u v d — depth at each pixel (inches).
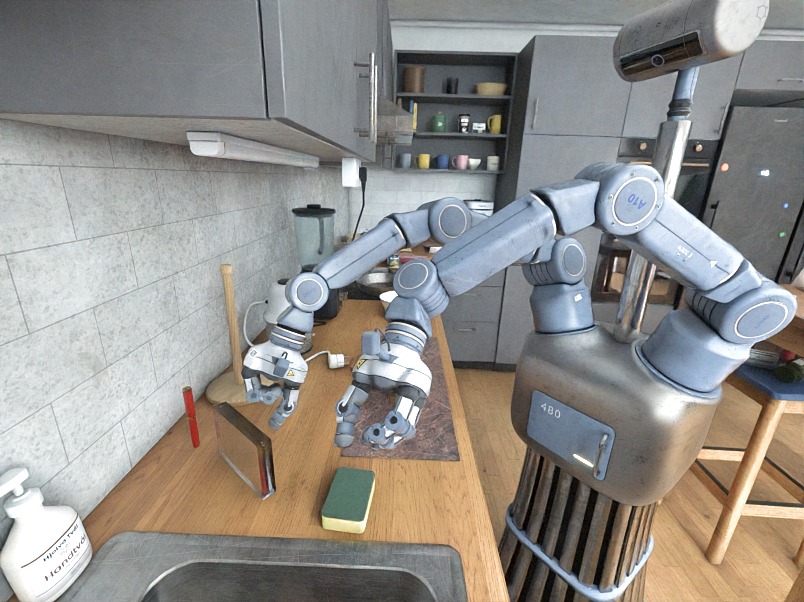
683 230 21.39
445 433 30.26
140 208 25.81
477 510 23.42
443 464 27.12
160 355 28.49
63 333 20.26
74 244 20.75
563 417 31.51
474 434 85.37
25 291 18.14
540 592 37.53
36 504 17.20
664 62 26.14
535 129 90.37
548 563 36.48
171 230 29.32
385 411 32.87
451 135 103.84
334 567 19.77
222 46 13.73
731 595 53.25
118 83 14.20
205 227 34.29
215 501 23.52
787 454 81.90
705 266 22.56
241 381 35.17
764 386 50.31
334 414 32.44
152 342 27.53
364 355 20.23
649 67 27.26
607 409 28.53
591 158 92.11
